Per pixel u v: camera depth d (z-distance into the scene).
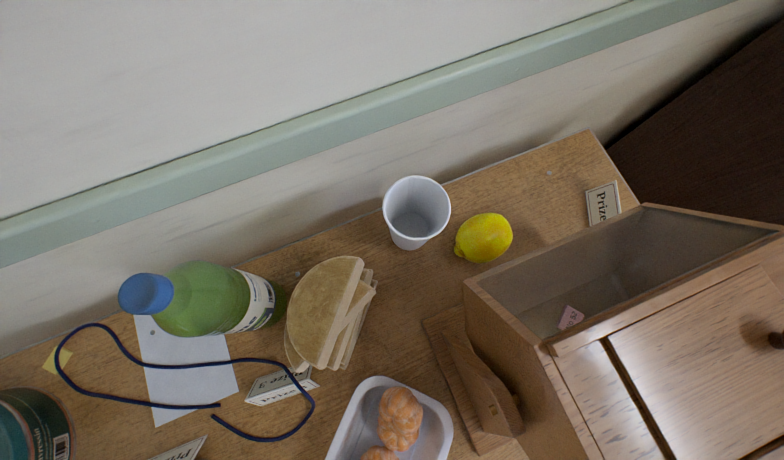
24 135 0.226
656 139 0.801
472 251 0.512
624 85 0.600
